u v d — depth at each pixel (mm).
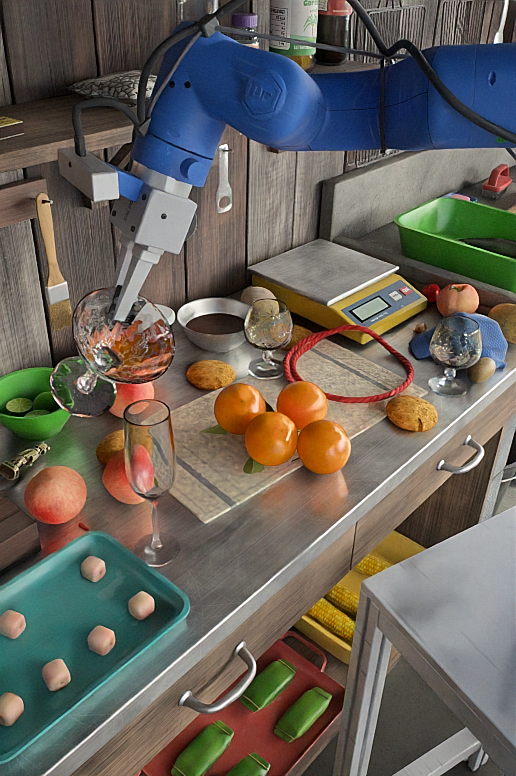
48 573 891
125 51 1136
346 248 1595
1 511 917
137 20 1131
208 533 964
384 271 1499
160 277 1385
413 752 1575
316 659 1602
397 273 1607
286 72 618
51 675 752
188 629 836
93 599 864
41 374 1167
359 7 650
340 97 717
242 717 1479
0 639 814
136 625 834
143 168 693
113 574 896
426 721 1636
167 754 1411
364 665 1039
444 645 899
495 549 1036
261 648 987
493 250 1697
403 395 1215
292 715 1459
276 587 919
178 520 983
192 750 1390
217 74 638
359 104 711
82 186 655
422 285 1577
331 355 1345
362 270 1500
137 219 694
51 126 931
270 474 1060
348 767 1181
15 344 1194
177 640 823
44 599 862
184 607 837
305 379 1275
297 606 1024
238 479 1049
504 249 1678
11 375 1149
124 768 829
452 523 1735
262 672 1539
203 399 1216
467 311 1438
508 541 1050
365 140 720
